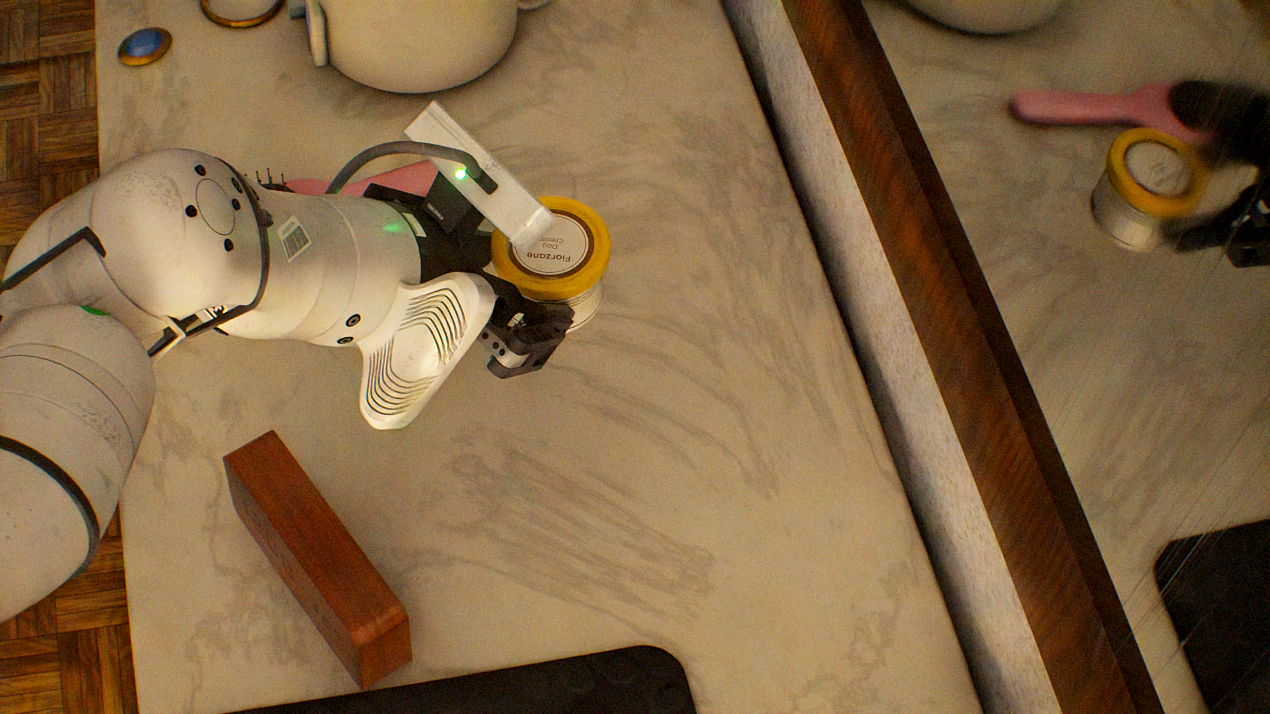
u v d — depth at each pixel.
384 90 1.222
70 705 1.831
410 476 1.050
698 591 1.022
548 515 1.043
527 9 1.287
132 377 0.617
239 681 0.958
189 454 1.043
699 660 0.996
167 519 1.015
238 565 1.002
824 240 1.225
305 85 1.234
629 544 1.037
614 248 1.170
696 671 0.991
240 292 0.685
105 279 0.656
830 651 1.007
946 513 1.063
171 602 0.983
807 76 1.208
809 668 0.999
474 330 0.803
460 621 0.996
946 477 1.055
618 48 1.285
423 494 1.043
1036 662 0.952
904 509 1.070
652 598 1.017
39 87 2.369
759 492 1.067
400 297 0.807
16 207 2.236
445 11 1.162
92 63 2.405
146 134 1.193
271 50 1.253
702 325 1.139
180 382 1.073
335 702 0.952
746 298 1.156
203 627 0.976
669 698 0.974
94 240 0.647
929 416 1.070
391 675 0.971
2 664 1.849
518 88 1.251
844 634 1.014
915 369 1.083
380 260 0.795
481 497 1.046
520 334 0.877
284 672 0.965
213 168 0.682
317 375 1.087
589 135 1.230
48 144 2.307
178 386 1.072
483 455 1.064
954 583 1.065
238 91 1.225
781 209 1.205
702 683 0.987
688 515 1.053
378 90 1.237
